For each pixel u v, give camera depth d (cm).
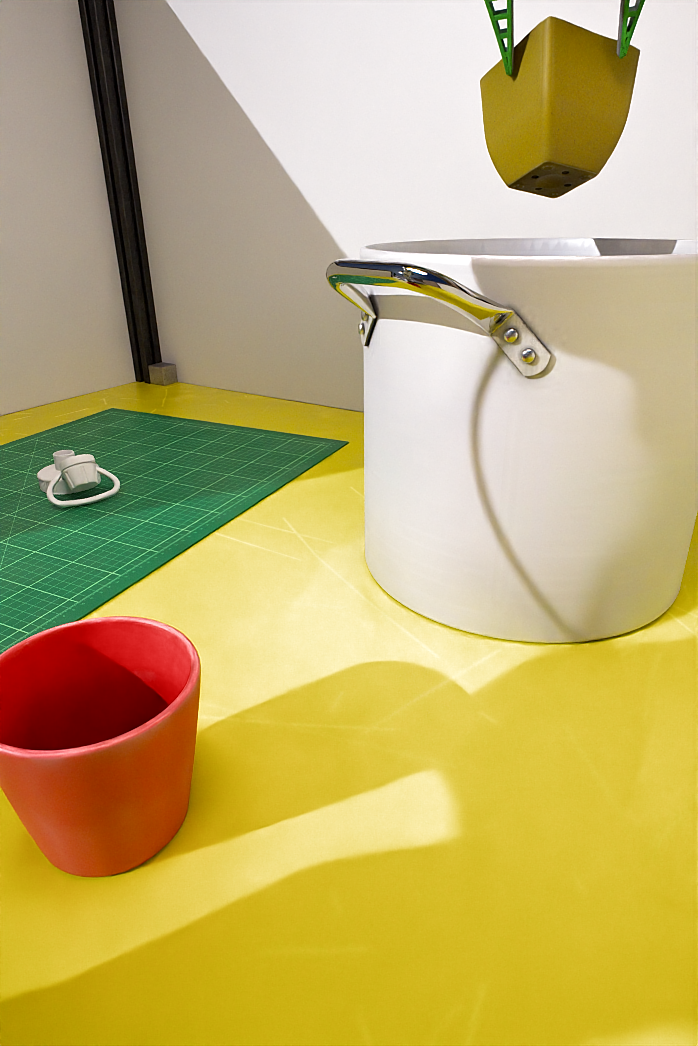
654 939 29.7
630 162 75.8
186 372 127.5
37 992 28.0
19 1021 27.0
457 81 82.6
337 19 87.9
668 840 34.4
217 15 97.0
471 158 85.1
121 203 115.4
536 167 49.4
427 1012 27.1
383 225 94.9
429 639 50.8
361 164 93.3
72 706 37.0
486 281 40.2
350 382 107.8
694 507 50.4
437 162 87.6
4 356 107.4
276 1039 26.3
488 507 46.2
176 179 112.0
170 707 30.0
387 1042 26.2
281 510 73.1
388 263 38.2
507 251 64.3
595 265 38.2
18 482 81.1
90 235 115.5
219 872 33.0
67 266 113.2
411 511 50.5
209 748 40.7
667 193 75.0
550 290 39.2
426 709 43.7
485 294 40.6
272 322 111.9
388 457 51.2
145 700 37.8
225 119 102.6
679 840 34.4
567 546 46.2
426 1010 27.2
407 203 91.8
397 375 47.6
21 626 52.6
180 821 34.9
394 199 92.6
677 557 51.0
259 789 37.8
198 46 100.5
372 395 51.9
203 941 29.9
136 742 28.6
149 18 103.4
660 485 45.7
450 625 51.7
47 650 35.6
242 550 64.6
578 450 43.2
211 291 116.8
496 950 29.4
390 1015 27.1
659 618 53.0
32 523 70.2
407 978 28.4
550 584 47.5
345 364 107.0
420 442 47.6
